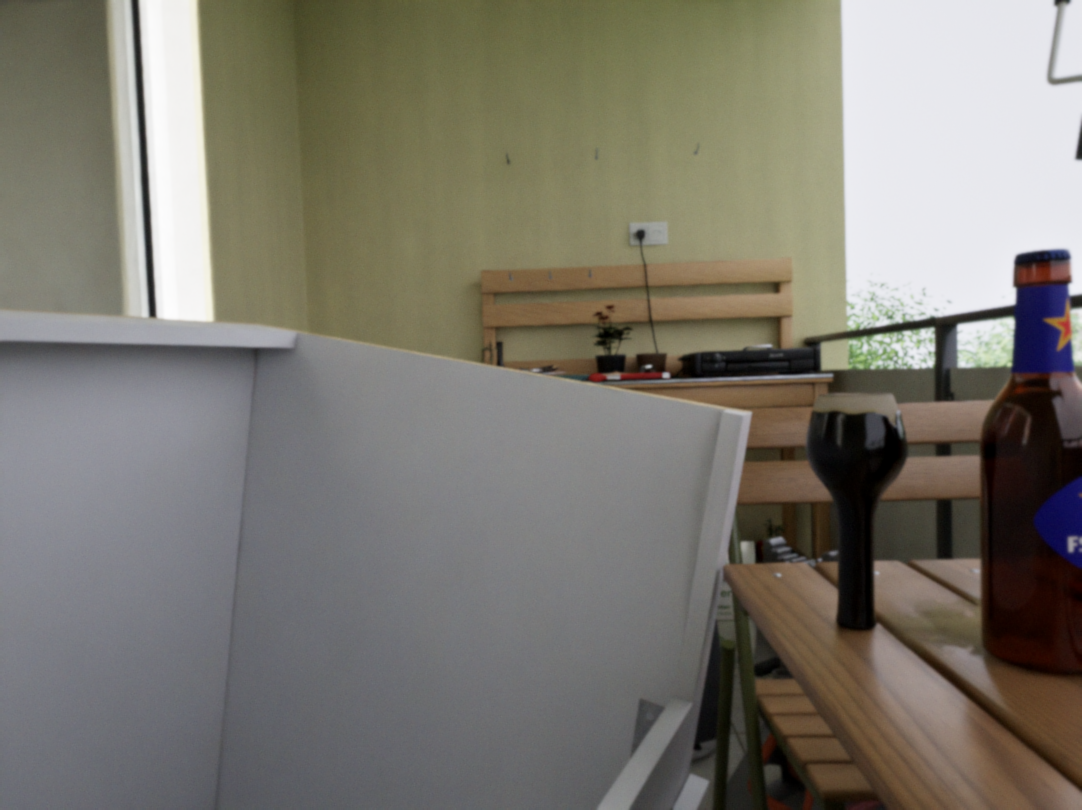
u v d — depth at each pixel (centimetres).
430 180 287.1
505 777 75.1
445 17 284.1
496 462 73.6
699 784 66.8
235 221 231.9
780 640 45.9
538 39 282.8
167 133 214.5
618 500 68.2
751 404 242.2
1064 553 38.3
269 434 86.8
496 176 285.8
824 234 280.9
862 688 38.5
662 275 277.3
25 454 65.5
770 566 62.7
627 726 68.9
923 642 44.5
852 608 47.0
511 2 282.7
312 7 286.4
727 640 97.2
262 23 257.3
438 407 76.3
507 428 72.9
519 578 73.2
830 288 281.6
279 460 86.4
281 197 269.1
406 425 78.2
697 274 276.7
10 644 67.3
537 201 285.5
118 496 74.4
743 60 279.5
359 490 81.4
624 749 69.2
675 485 65.7
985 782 29.5
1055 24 113.0
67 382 67.7
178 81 214.6
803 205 280.8
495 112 284.8
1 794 69.1
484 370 73.7
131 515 76.0
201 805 92.0
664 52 280.8
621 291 285.4
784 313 275.8
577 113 283.3
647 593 67.4
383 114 286.8
